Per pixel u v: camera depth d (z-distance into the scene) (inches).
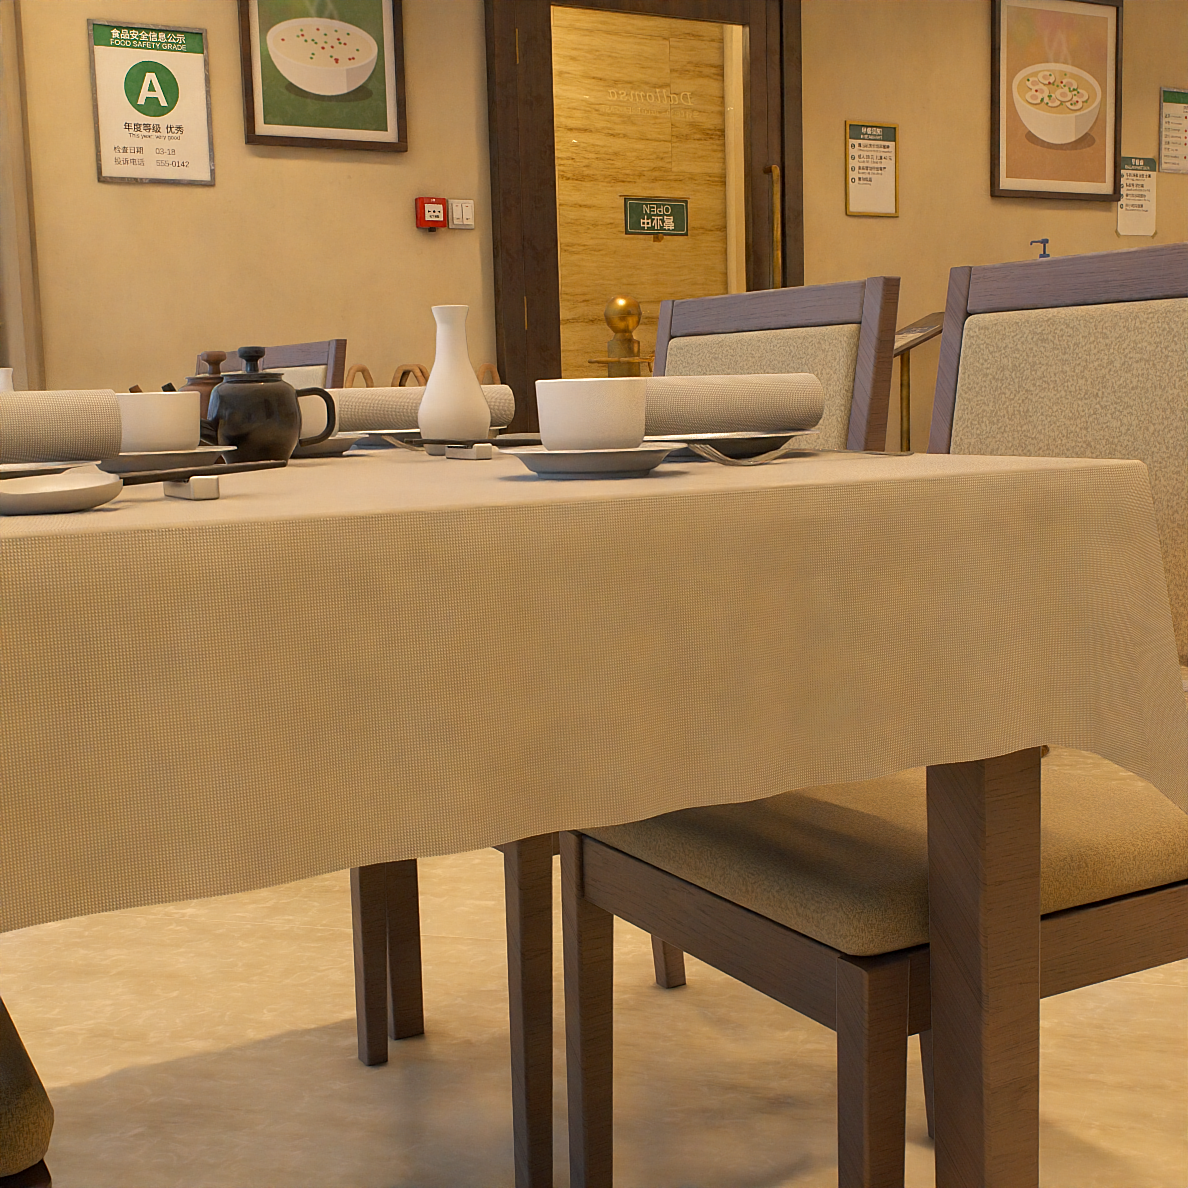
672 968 86.11
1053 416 59.06
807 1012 46.19
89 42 171.36
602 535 32.79
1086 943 47.80
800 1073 75.16
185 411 46.94
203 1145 69.59
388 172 189.43
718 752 34.38
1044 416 59.44
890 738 36.67
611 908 55.79
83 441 39.67
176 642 28.60
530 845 62.12
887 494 36.40
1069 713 39.42
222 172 179.87
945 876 42.61
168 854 28.69
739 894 48.00
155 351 178.07
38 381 170.84
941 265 231.85
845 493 35.81
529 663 32.16
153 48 174.89
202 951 94.07
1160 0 248.22
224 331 181.63
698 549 33.97
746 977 48.79
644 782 33.42
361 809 30.58
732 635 34.38
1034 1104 43.08
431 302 193.62
